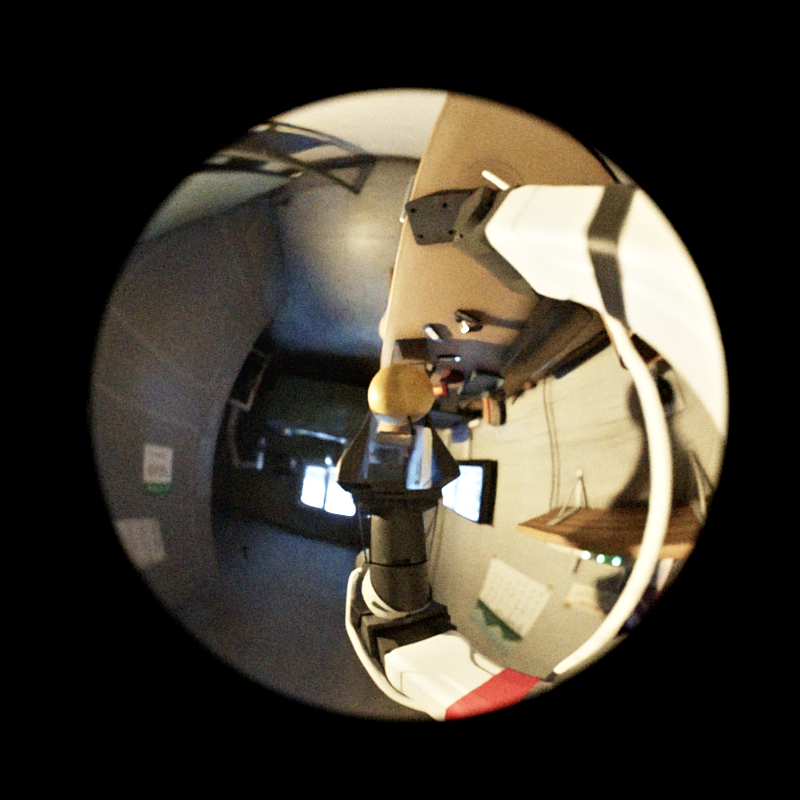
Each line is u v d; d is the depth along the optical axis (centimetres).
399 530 11.0
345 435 185.1
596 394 21.4
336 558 135.0
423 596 7.0
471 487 58.3
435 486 15.6
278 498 179.9
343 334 129.5
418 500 12.5
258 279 45.2
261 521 144.9
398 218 41.8
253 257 32.5
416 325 30.8
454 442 98.1
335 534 183.8
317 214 33.1
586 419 23.9
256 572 49.8
